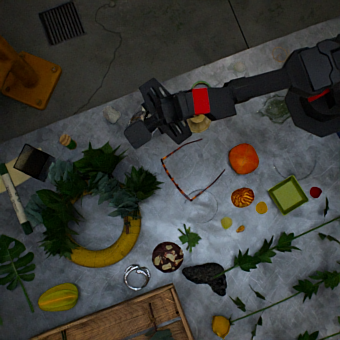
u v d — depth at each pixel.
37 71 2.433
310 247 1.445
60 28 2.504
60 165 1.403
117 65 2.461
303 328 1.417
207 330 1.424
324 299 1.426
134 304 1.430
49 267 1.457
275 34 2.459
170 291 1.370
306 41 1.520
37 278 1.454
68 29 2.503
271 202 1.463
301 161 1.476
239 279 1.439
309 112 1.447
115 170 1.487
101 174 1.383
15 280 1.444
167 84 1.515
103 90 2.447
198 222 1.462
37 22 2.499
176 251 1.438
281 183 1.454
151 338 1.374
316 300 1.426
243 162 1.430
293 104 1.486
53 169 1.411
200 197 1.471
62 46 2.480
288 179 1.456
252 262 1.391
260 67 1.514
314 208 1.458
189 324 1.427
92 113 1.510
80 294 1.445
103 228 1.467
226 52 2.454
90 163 1.406
